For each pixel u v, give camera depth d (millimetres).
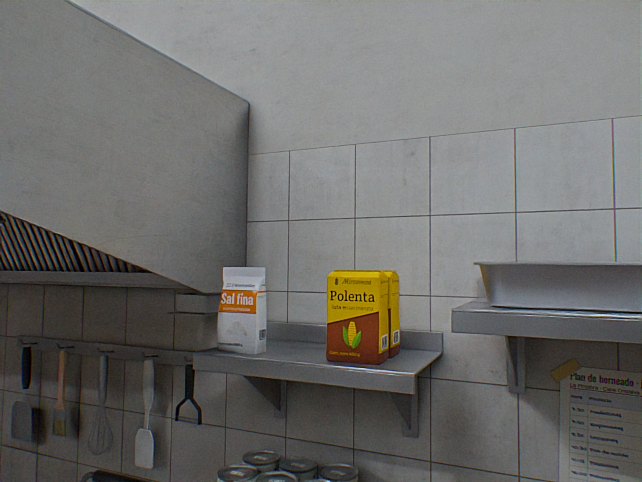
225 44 1146
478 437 872
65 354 1252
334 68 1028
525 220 861
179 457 1133
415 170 945
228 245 1027
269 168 1078
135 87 800
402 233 949
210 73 1159
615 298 585
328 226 1013
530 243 855
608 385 795
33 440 1333
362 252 980
